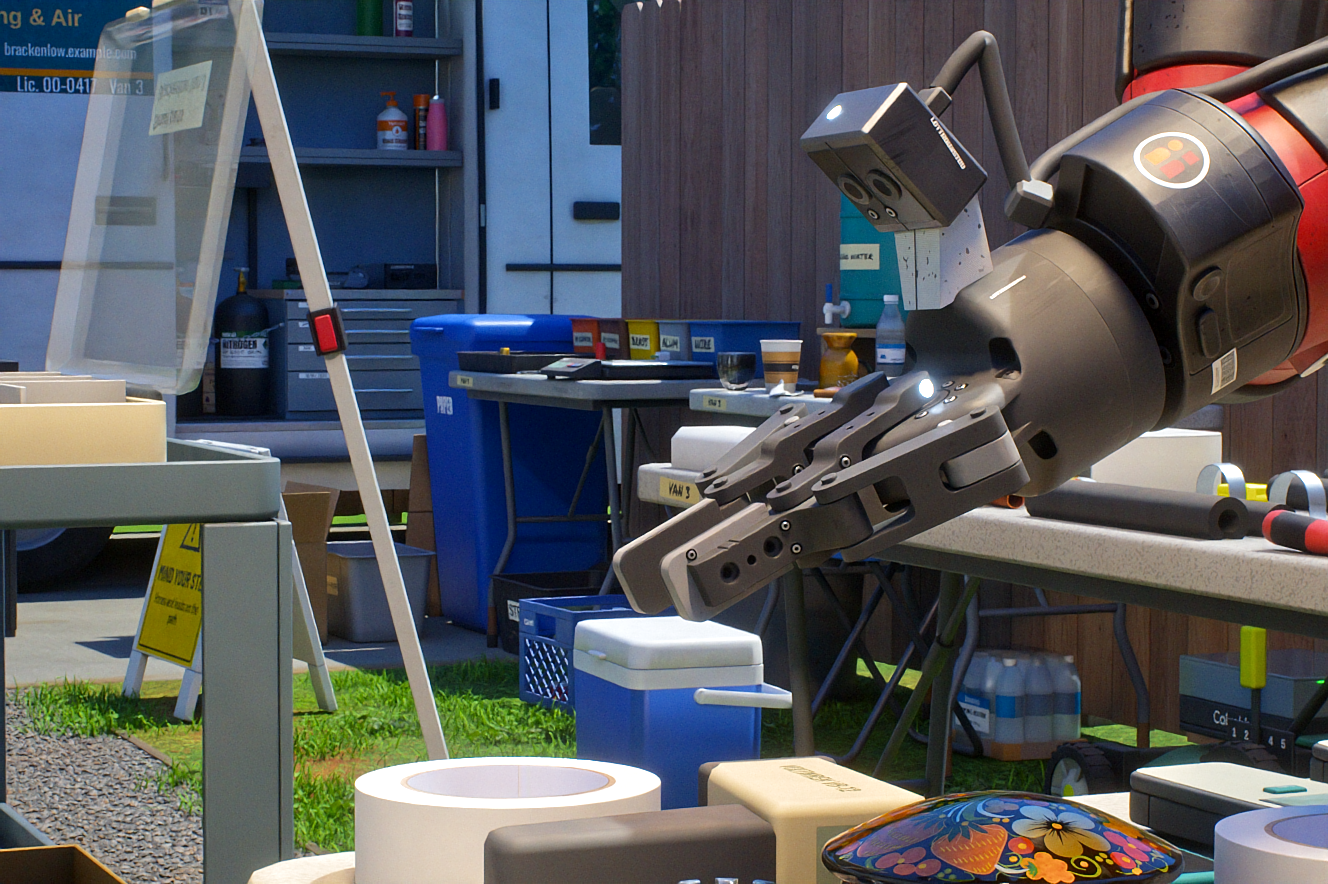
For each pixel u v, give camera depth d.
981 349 0.924
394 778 1.148
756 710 5.370
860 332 6.510
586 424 8.299
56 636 8.246
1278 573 2.531
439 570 8.538
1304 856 0.993
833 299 7.584
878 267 6.493
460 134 10.272
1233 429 5.973
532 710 6.568
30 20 9.186
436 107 10.219
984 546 2.990
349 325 9.842
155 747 6.295
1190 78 1.140
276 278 10.272
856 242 6.525
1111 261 0.940
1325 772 1.275
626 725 5.326
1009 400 0.904
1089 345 0.919
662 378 7.384
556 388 7.309
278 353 9.846
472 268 9.892
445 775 1.170
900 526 0.876
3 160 9.157
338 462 9.635
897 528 0.876
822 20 7.609
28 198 9.190
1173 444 3.218
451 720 6.688
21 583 9.345
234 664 1.639
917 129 0.909
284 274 10.282
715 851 1.056
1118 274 0.941
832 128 0.922
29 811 5.518
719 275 8.219
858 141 0.907
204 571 1.630
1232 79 0.967
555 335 8.220
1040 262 0.932
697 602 0.882
